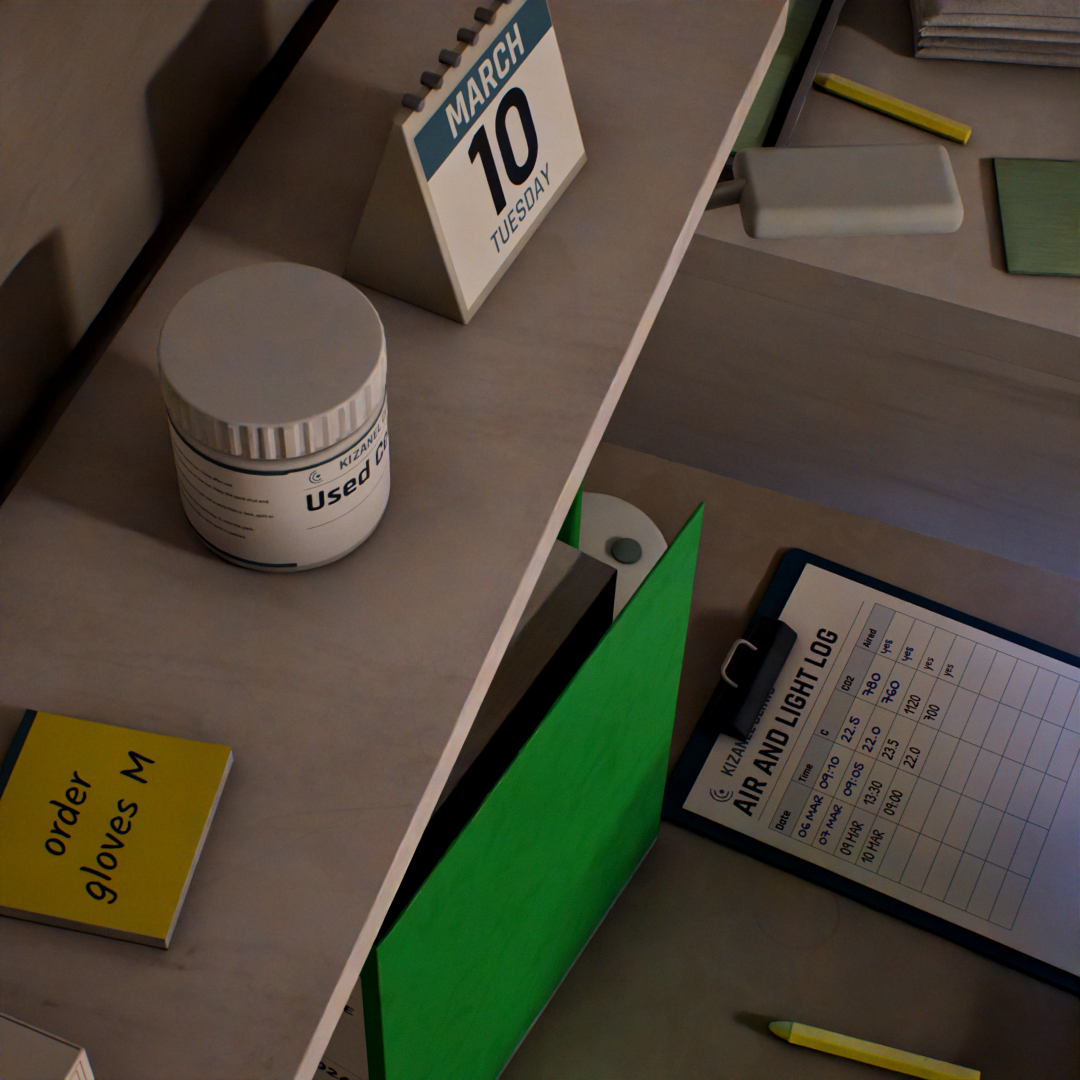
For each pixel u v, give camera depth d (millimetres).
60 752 740
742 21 1011
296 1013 691
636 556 1390
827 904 1265
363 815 738
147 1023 688
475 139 861
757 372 1489
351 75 978
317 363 752
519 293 895
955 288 1387
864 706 1348
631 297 896
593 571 1026
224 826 733
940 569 1422
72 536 809
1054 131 1485
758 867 1279
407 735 758
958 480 1501
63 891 707
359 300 771
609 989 1226
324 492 769
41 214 812
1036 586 1416
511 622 804
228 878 721
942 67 1524
